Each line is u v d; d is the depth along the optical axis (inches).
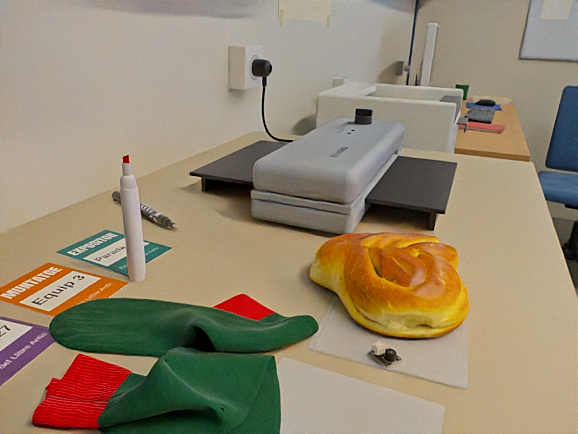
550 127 116.74
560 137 96.02
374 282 14.64
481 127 80.26
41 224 22.11
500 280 18.30
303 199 21.32
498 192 28.57
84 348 13.62
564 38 109.03
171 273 18.09
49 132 22.75
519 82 116.06
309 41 53.42
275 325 14.43
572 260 99.81
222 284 17.42
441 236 22.12
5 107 20.41
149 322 14.85
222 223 22.84
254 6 39.88
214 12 34.36
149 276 17.82
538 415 11.83
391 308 14.01
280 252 20.05
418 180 25.60
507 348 14.33
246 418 11.24
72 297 16.26
